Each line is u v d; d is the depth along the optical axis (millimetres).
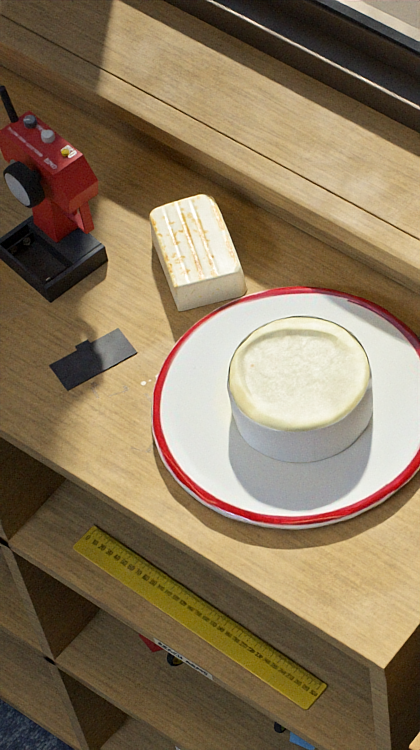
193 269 1822
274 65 1912
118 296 1856
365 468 1734
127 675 2254
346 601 1682
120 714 2504
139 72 1910
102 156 1947
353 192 1827
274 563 1703
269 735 2212
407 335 1806
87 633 2283
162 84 1902
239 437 1753
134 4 1958
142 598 1997
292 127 1870
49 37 1937
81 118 1973
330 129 1868
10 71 2008
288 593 1687
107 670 2258
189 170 1935
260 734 2213
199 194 1919
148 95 1896
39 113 1978
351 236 1807
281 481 1728
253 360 1737
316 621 1672
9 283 1867
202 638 1969
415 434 1751
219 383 1784
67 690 2336
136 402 1793
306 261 1874
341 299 1829
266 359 1738
